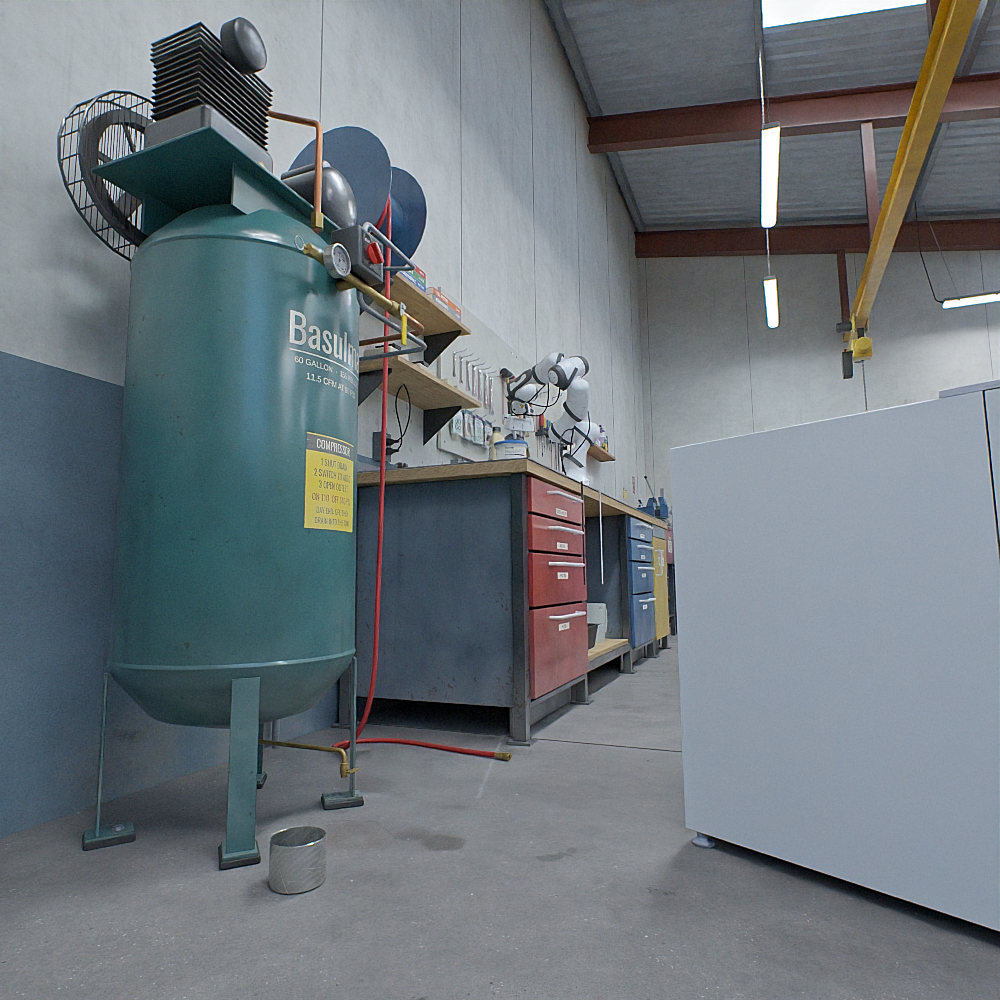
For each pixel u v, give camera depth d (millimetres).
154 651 1246
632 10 5362
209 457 1283
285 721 2123
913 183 4234
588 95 6236
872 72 5604
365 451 2638
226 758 1891
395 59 3046
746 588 1228
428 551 2298
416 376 2583
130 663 1265
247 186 1407
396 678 2294
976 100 5300
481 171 3939
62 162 1420
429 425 3076
